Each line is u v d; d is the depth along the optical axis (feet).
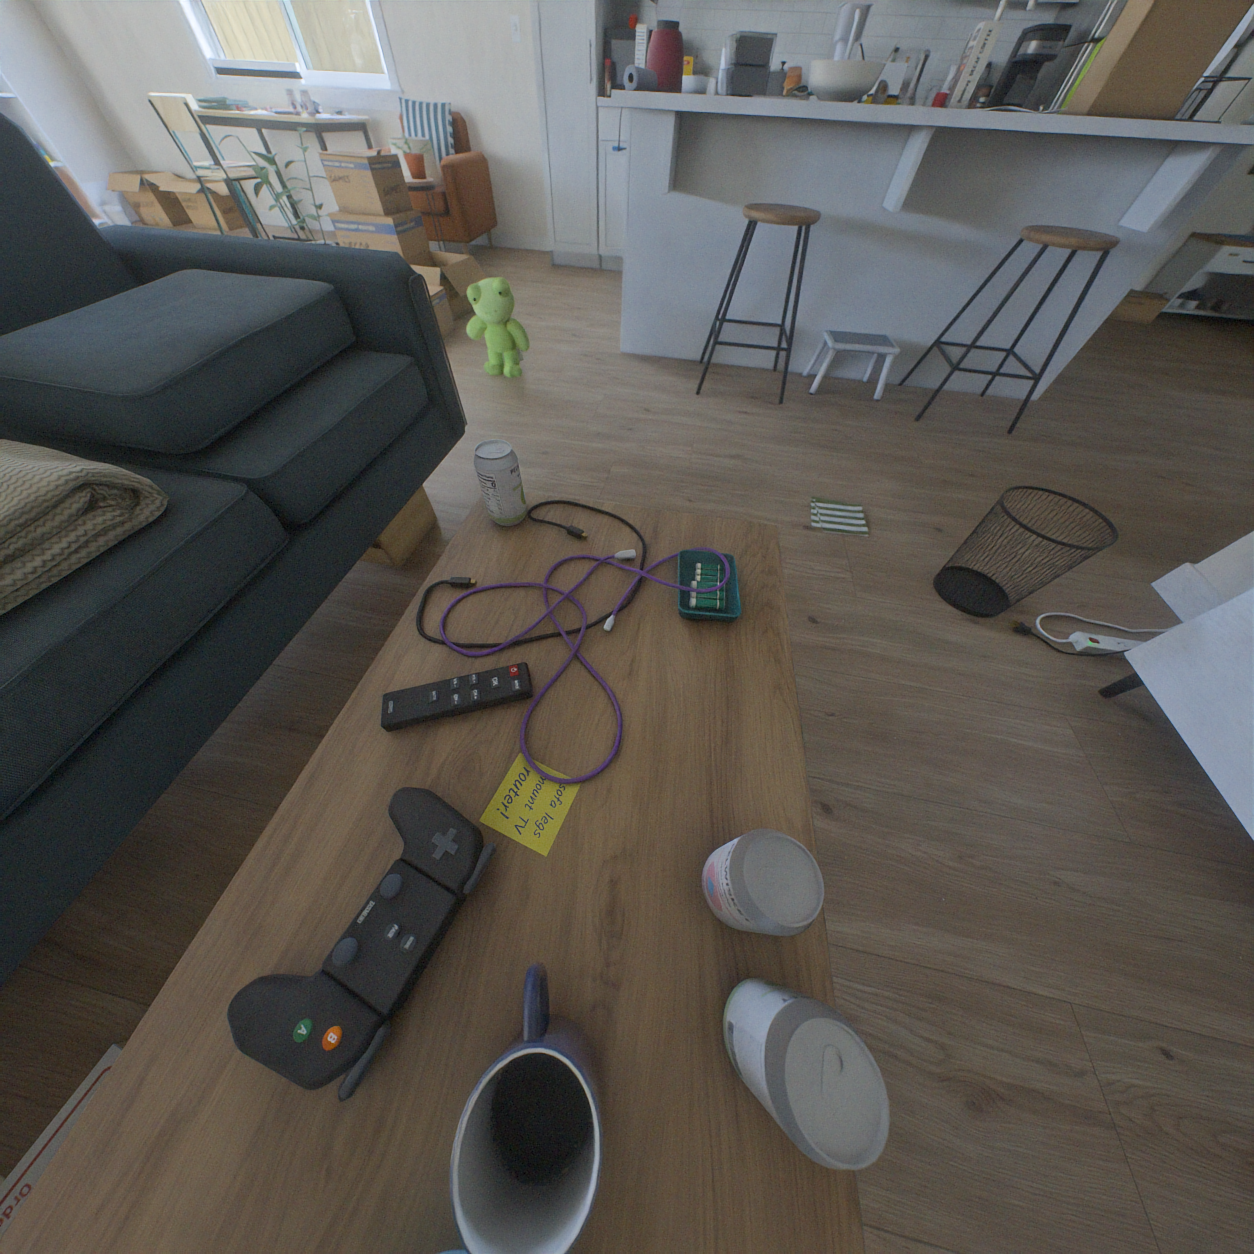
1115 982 2.223
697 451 5.542
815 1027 0.727
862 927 2.334
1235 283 10.420
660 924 1.122
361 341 3.311
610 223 10.580
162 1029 0.962
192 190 11.889
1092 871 2.555
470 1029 0.981
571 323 8.597
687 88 5.989
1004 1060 2.021
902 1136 1.857
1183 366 8.347
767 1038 0.744
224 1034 0.961
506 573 1.933
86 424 2.142
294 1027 0.904
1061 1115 1.915
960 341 6.582
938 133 5.034
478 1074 0.937
